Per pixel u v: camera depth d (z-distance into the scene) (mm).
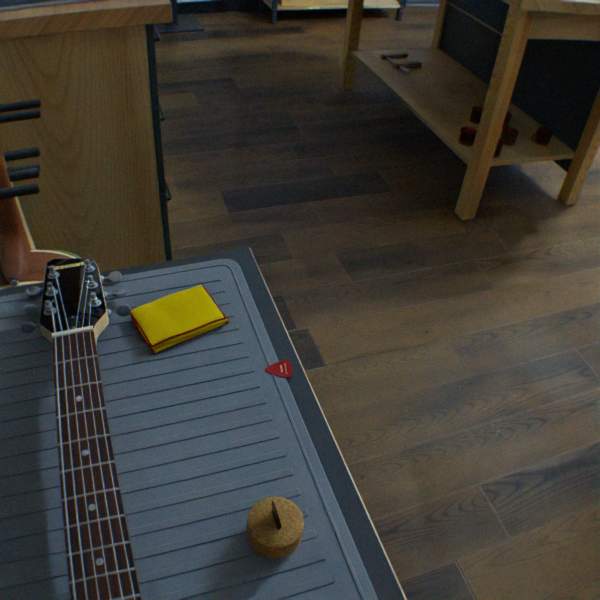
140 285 726
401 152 2641
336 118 2853
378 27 3979
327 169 2489
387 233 2180
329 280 1969
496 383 1680
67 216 1529
